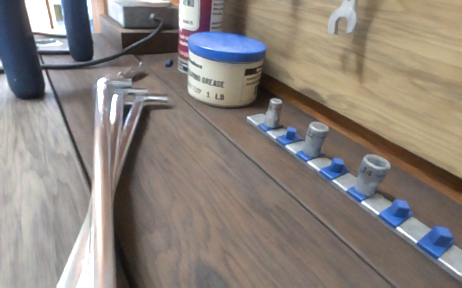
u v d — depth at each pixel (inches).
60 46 19.37
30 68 12.09
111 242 5.76
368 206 9.19
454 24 9.01
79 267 5.84
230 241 7.62
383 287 7.05
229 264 7.04
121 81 12.56
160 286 6.36
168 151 10.71
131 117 11.26
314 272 7.15
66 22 16.14
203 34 15.10
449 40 9.21
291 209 8.94
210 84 13.84
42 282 6.10
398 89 10.83
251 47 14.03
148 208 8.23
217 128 12.76
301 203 9.34
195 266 6.88
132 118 11.21
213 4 15.84
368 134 12.92
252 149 11.57
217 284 6.56
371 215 9.18
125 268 6.74
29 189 8.26
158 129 11.95
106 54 19.18
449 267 7.57
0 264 6.31
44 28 122.93
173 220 7.97
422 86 10.14
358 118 12.46
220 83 13.71
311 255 7.57
